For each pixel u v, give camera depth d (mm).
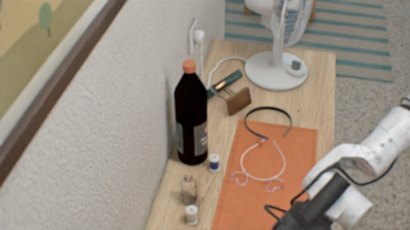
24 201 614
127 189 1043
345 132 2686
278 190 1291
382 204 2314
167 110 1302
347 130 2698
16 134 544
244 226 1208
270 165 1357
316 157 1380
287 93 1589
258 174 1334
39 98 592
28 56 566
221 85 1554
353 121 2752
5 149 525
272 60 1632
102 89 833
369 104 2860
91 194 842
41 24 586
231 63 1711
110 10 763
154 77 1139
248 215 1233
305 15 1458
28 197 623
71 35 671
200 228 1205
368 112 2808
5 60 520
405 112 904
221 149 1405
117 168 962
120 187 995
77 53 668
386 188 2387
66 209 746
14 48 534
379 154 880
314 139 1432
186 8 1363
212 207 1253
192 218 1197
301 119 1497
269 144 1418
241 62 1715
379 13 3635
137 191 1120
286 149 1403
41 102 588
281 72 1620
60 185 715
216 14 1861
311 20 3518
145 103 1095
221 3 1943
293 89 1605
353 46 3301
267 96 1578
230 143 1423
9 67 529
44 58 605
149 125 1150
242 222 1217
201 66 1527
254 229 1201
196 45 1566
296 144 1417
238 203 1261
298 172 1338
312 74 1664
